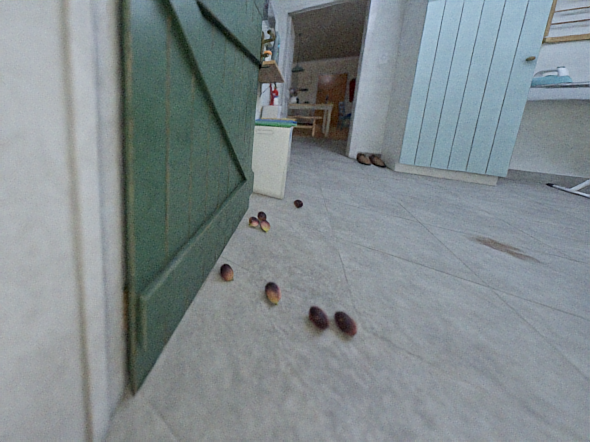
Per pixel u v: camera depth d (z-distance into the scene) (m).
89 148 0.251
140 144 0.312
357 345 0.459
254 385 0.388
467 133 1.517
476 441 0.328
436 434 0.334
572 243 0.844
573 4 1.444
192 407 0.358
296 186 1.399
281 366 0.418
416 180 1.581
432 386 0.393
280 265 0.688
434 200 1.228
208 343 0.456
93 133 0.254
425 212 1.077
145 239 0.345
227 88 0.618
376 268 0.685
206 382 0.391
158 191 0.364
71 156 0.241
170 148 0.384
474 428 0.342
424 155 1.661
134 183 0.309
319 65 6.918
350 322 0.472
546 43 1.521
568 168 1.518
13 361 0.207
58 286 0.241
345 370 0.414
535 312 0.545
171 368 0.411
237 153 0.723
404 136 1.719
